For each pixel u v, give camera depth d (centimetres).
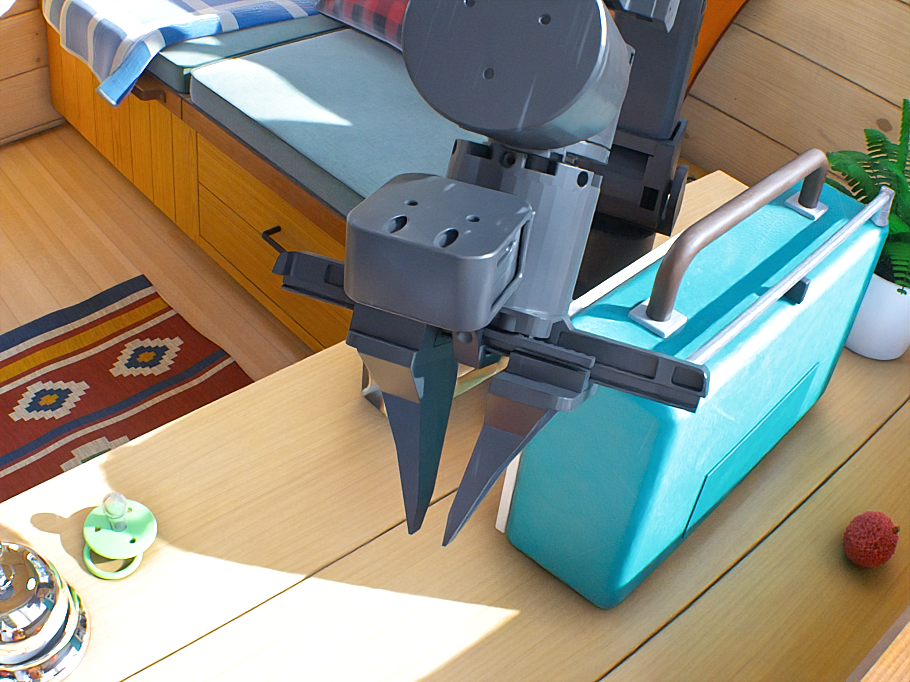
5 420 164.8
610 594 52.7
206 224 194.0
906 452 67.5
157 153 200.2
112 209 219.4
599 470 48.9
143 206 221.6
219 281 203.4
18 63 227.4
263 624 51.4
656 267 52.8
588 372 37.4
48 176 227.7
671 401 37.1
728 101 170.6
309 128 161.2
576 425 48.7
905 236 68.6
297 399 65.0
